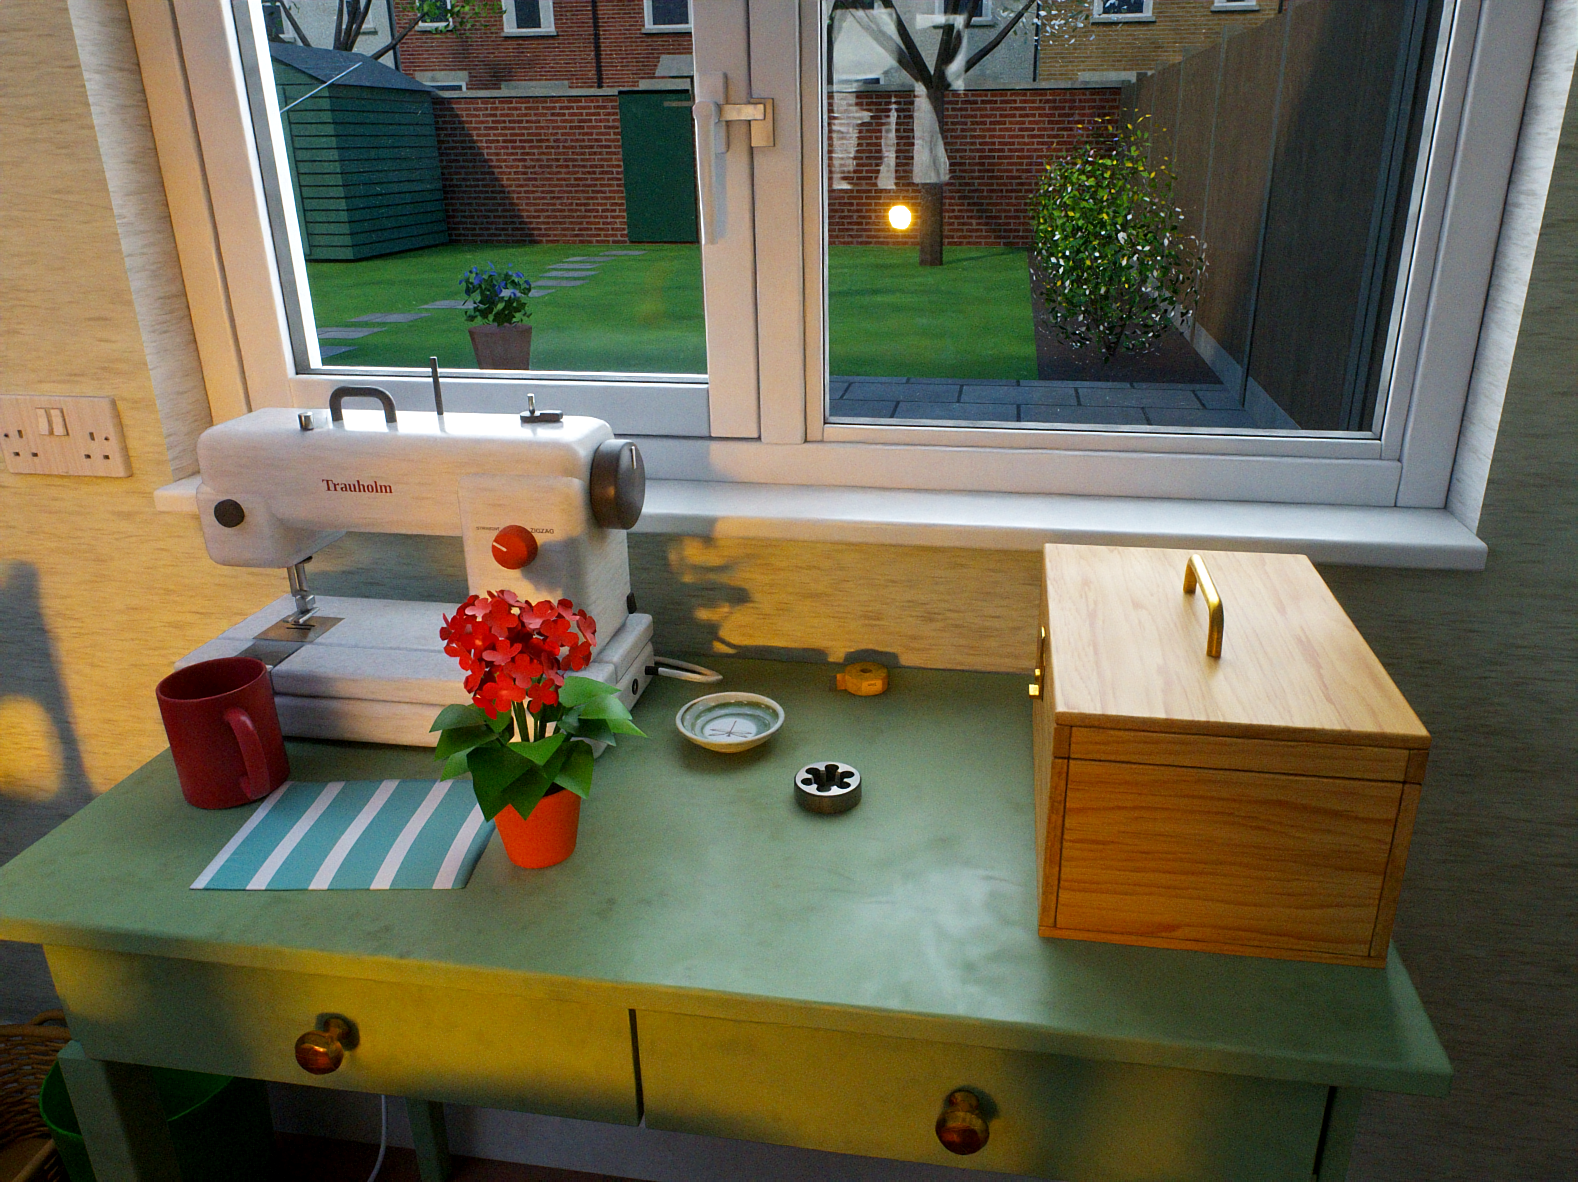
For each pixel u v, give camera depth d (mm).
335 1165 1491
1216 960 741
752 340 1146
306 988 803
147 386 1184
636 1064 787
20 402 1205
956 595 1124
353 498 955
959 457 1150
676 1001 725
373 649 1026
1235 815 709
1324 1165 739
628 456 950
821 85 1063
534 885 823
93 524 1257
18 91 1092
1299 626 822
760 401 1164
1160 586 897
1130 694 724
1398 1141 1275
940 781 950
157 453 1211
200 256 1203
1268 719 692
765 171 1081
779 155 1074
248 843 872
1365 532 1030
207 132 1158
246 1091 1306
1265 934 736
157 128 1161
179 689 937
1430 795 1120
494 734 799
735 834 880
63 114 1093
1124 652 783
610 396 1191
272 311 1217
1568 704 1066
